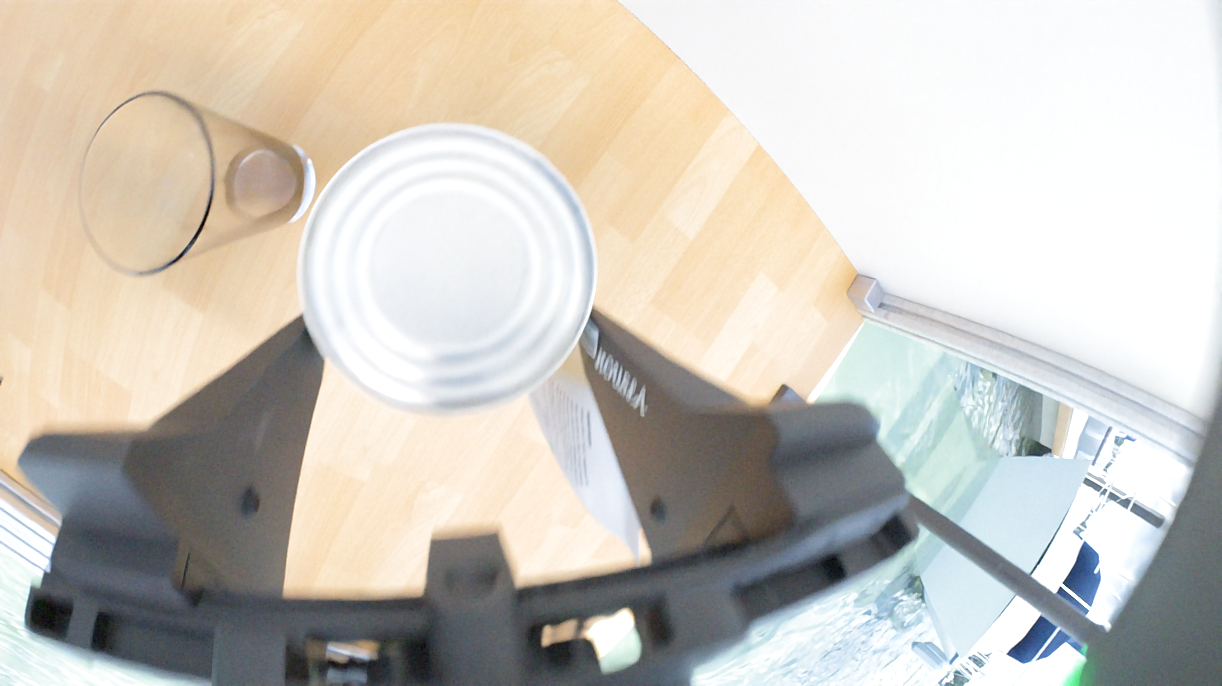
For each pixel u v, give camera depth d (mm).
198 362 227
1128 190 99
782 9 181
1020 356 276
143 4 129
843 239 383
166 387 220
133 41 137
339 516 301
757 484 66
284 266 235
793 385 439
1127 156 88
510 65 247
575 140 279
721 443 75
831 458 67
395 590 343
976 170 184
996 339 296
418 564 342
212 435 55
